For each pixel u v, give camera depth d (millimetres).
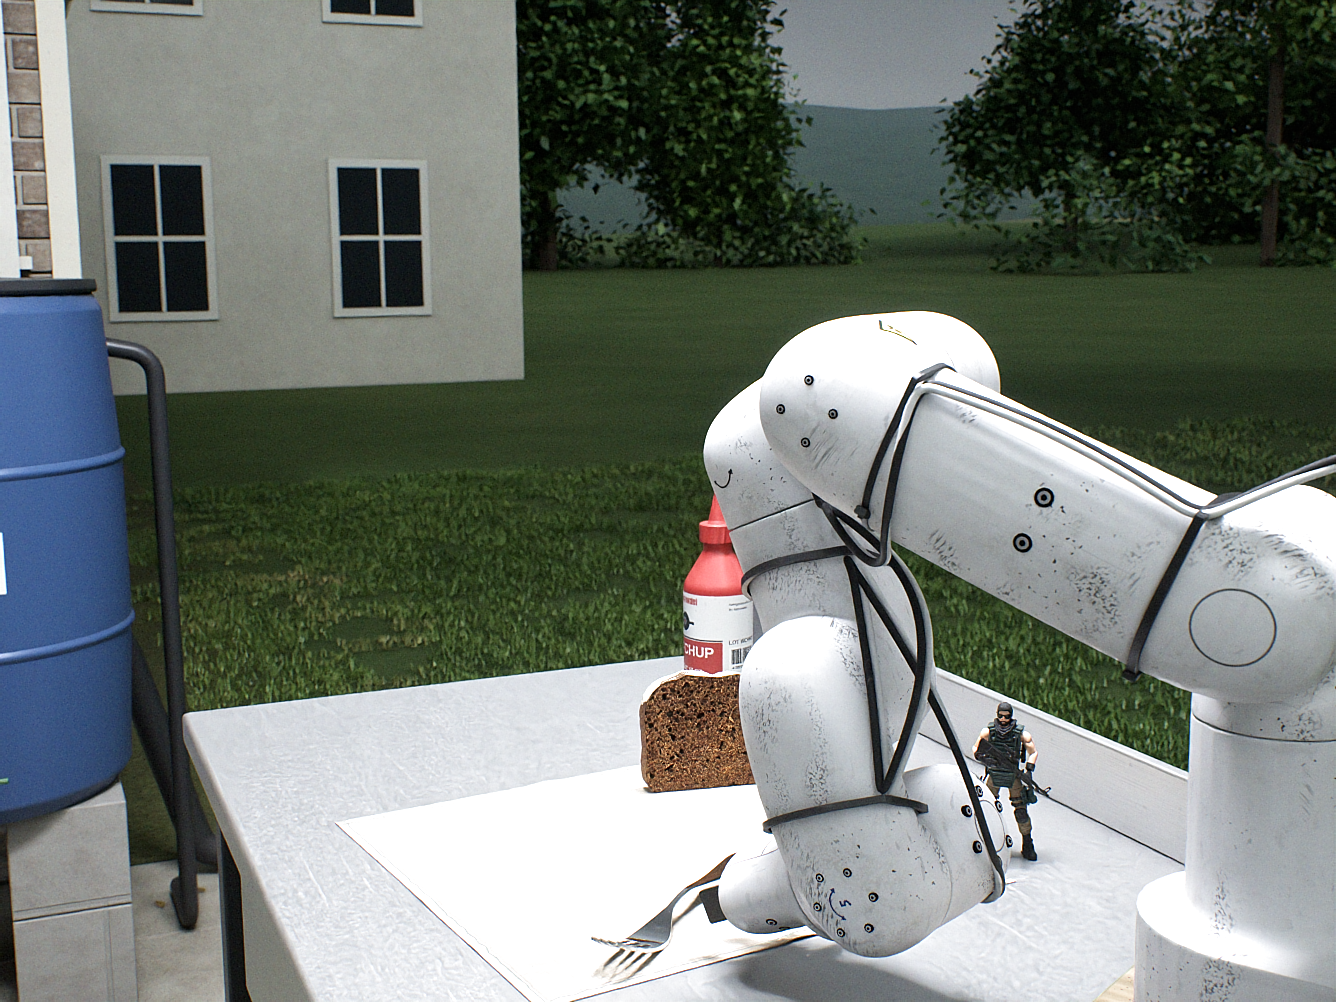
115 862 2791
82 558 2696
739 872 888
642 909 990
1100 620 652
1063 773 1172
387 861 1076
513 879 1041
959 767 777
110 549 2774
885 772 771
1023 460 659
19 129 3216
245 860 1094
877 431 686
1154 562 635
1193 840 756
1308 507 688
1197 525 623
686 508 8460
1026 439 662
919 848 780
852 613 816
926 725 1344
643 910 989
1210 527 631
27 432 2594
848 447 694
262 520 8118
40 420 2613
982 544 670
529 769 1272
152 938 3127
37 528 2616
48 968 2769
